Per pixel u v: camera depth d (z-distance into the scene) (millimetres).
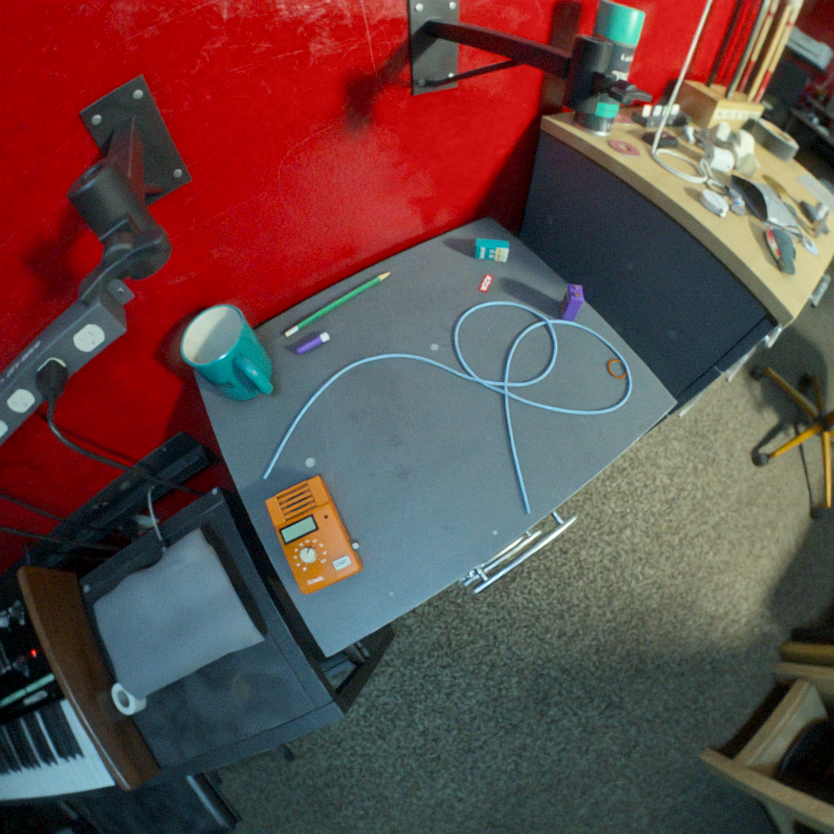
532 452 398
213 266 365
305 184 351
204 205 299
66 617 328
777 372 1205
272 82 232
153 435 506
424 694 842
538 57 193
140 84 161
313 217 395
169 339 400
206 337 391
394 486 387
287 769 733
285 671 370
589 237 495
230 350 345
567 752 748
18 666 238
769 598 864
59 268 233
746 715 707
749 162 371
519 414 416
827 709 553
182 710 336
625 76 301
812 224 340
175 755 305
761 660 781
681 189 344
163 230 110
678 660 829
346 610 338
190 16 138
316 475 393
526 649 884
